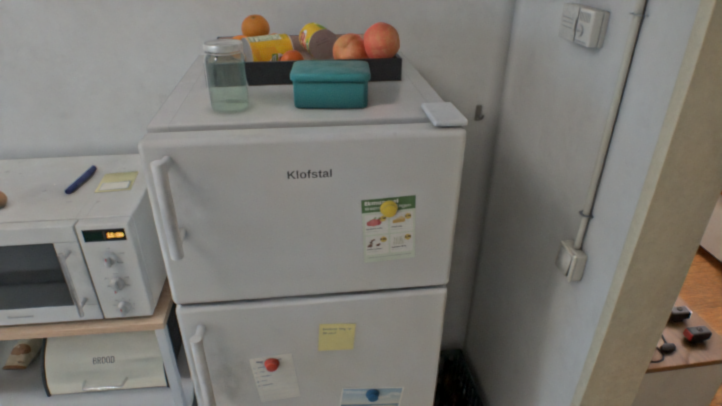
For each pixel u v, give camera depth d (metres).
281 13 1.306
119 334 1.443
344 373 1.082
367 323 1.019
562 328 1.209
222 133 0.805
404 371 1.106
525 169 1.372
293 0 1.294
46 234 1.060
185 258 0.882
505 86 1.477
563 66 1.142
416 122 0.884
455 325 1.960
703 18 0.716
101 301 1.165
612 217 0.987
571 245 1.117
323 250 0.915
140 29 1.276
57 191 1.191
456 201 0.904
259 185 0.832
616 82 0.924
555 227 1.221
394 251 0.937
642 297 0.973
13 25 1.228
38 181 1.236
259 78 1.028
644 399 1.268
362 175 0.849
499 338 1.627
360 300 0.986
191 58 1.330
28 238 1.059
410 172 0.859
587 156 1.065
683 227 0.897
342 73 0.874
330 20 1.332
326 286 0.957
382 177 0.857
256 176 0.823
